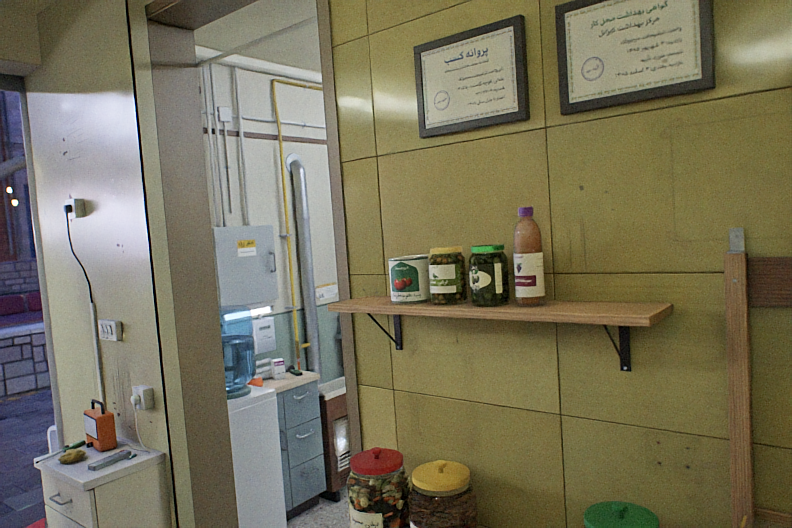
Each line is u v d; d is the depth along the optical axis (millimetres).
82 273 2658
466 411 1533
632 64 1182
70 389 2861
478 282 1317
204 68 3344
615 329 1273
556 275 1344
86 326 2685
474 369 1505
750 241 1100
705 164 1134
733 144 1102
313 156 4051
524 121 1356
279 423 3405
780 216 1067
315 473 3621
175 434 2351
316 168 4072
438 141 1507
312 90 4051
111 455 2299
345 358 1780
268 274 3582
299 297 3935
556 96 1304
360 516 1514
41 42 2695
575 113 1281
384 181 1629
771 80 1055
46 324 2988
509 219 1405
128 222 2358
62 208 2722
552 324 1362
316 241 4063
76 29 2476
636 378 1255
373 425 1744
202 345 2451
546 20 1301
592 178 1272
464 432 1543
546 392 1387
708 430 1176
